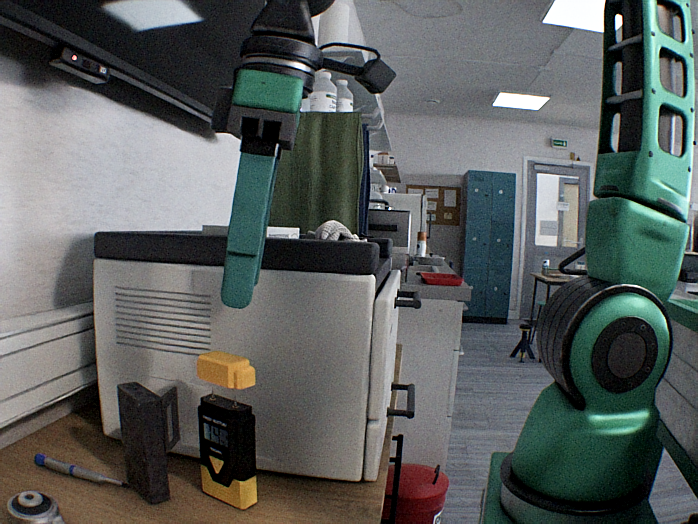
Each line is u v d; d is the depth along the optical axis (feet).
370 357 1.608
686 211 1.311
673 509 4.891
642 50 1.250
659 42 1.231
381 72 1.315
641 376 1.267
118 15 1.680
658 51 1.235
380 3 10.085
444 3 9.770
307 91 1.276
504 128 20.403
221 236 1.631
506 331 17.931
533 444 1.463
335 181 4.297
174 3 2.122
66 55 1.421
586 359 1.303
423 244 9.074
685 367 1.484
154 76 2.066
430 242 21.127
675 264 1.286
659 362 1.269
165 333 1.661
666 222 1.278
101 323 1.699
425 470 4.818
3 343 1.364
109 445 1.705
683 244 1.282
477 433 8.355
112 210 2.314
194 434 1.687
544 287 20.584
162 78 2.144
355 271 1.559
